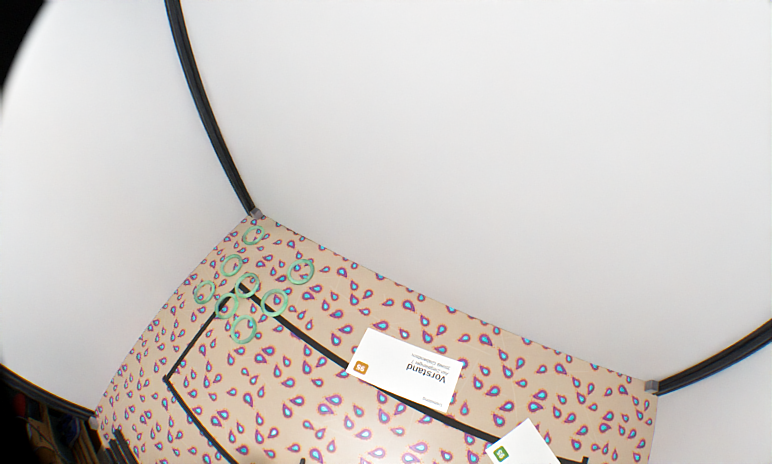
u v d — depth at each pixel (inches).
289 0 9.15
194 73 16.10
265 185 24.52
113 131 11.53
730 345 8.81
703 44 3.40
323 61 11.41
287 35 10.87
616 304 13.14
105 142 11.13
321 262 26.18
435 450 15.33
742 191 5.02
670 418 12.32
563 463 13.60
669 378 14.43
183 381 16.54
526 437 15.41
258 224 29.60
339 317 22.37
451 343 21.00
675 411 12.20
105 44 7.13
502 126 10.03
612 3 4.59
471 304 21.17
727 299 7.78
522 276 15.82
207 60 14.81
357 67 10.96
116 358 15.00
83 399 9.51
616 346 15.71
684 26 3.50
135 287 17.45
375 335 21.27
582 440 14.59
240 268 25.20
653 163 7.35
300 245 27.57
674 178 7.09
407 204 16.37
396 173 14.93
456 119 10.83
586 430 15.09
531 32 6.80
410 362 19.81
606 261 11.67
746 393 5.69
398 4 7.95
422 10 7.83
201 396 16.07
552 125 8.88
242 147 21.59
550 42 6.73
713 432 6.90
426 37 8.64
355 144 14.77
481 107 9.88
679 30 3.72
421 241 18.37
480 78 8.99
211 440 13.71
